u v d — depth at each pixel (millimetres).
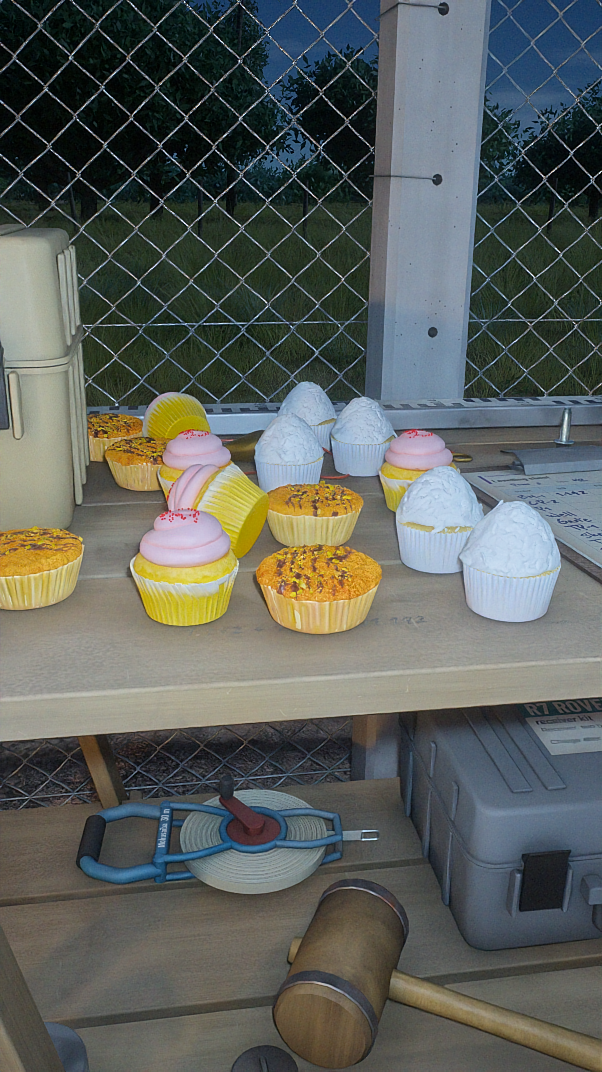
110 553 668
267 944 945
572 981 905
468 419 1035
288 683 499
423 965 922
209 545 541
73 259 767
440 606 588
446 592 609
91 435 876
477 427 1041
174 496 646
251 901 1003
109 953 932
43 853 1072
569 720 1026
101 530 713
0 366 622
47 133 29522
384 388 1297
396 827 1123
